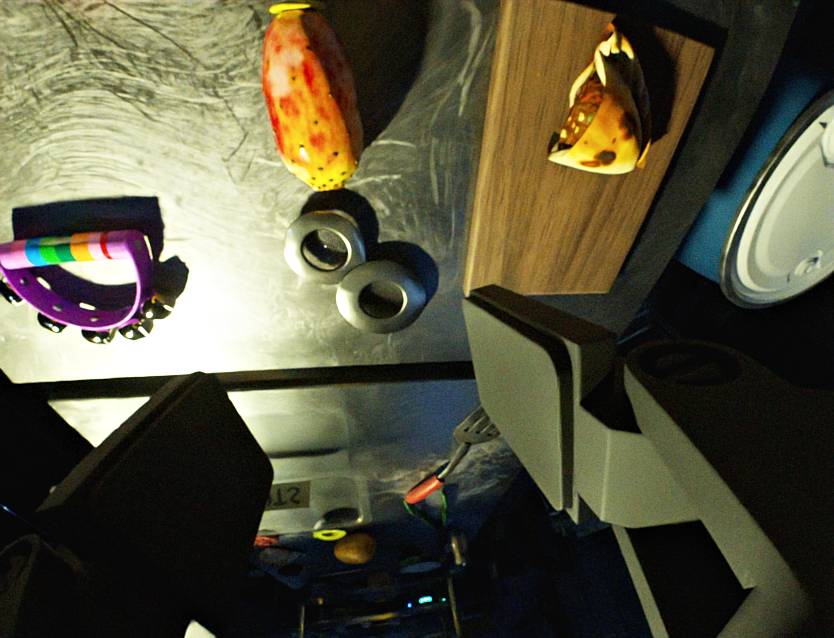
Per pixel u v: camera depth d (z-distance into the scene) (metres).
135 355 0.274
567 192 0.225
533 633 3.463
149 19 0.118
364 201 0.220
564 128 0.184
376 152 0.198
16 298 0.183
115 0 0.102
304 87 0.132
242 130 0.173
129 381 0.322
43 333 0.233
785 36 0.158
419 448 0.495
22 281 0.184
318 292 0.266
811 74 0.346
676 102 0.186
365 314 0.279
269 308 0.268
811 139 0.358
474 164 0.214
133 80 0.138
